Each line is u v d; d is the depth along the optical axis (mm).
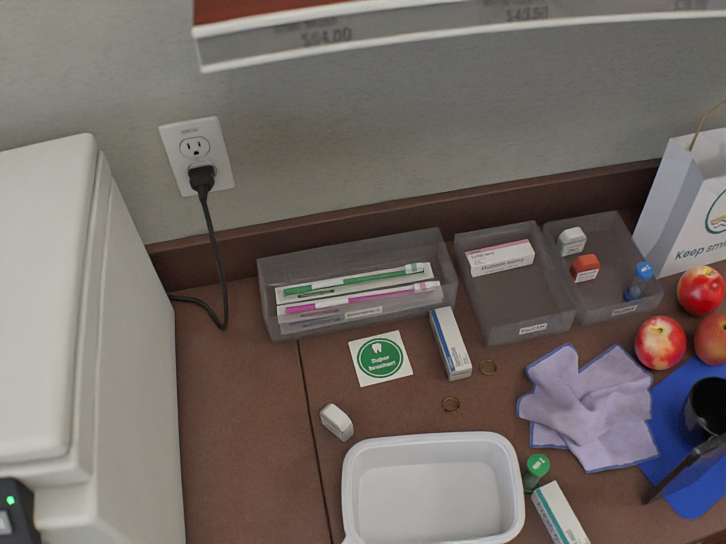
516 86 753
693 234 802
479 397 770
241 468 723
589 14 449
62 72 615
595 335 816
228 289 892
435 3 422
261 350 826
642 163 893
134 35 604
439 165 832
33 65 600
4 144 664
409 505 687
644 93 798
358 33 430
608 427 723
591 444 711
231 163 761
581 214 941
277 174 789
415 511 682
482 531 663
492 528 664
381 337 831
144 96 662
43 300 472
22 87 616
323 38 428
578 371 783
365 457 686
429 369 798
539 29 693
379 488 702
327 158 786
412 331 835
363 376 795
